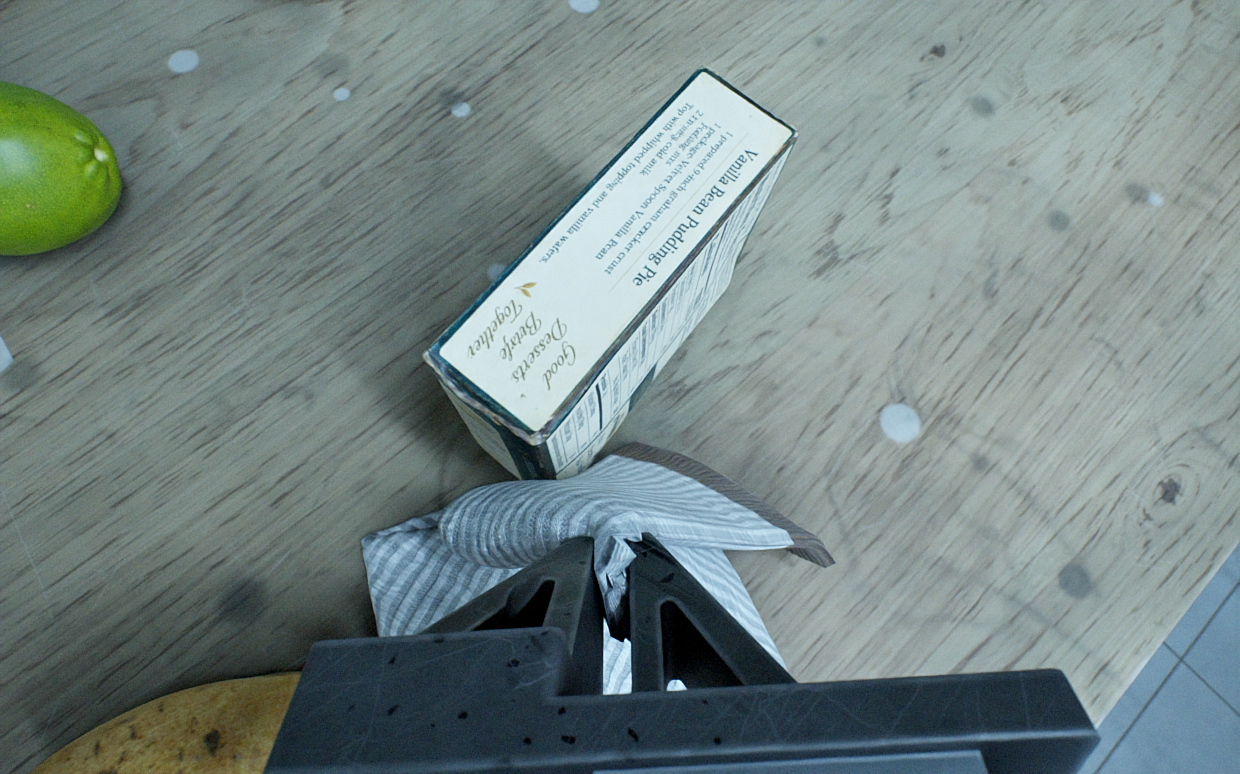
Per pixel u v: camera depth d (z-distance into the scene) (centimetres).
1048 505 24.0
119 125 26.9
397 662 8.0
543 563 11.7
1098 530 23.8
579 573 11.1
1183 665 107.7
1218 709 105.9
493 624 10.0
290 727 7.5
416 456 23.3
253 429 23.3
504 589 10.8
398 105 27.9
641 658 10.5
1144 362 26.0
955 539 23.4
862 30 30.6
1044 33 31.1
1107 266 27.3
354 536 22.3
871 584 22.8
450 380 15.2
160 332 24.2
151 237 25.4
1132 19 31.7
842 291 26.3
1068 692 7.1
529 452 16.2
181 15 28.8
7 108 20.9
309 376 24.0
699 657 11.3
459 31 29.3
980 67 30.3
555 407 15.1
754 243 26.7
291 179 26.5
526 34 29.5
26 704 20.3
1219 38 31.6
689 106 17.6
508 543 14.4
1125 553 23.6
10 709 20.2
